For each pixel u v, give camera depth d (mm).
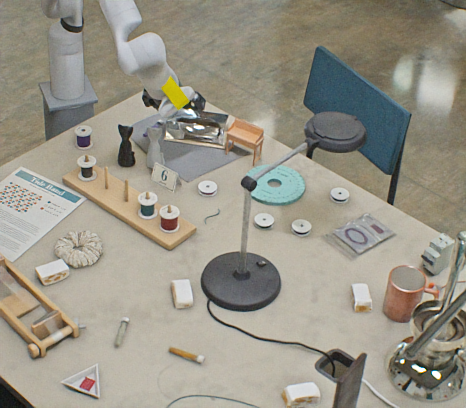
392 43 4449
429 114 4000
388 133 2575
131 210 2245
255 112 3938
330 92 2744
